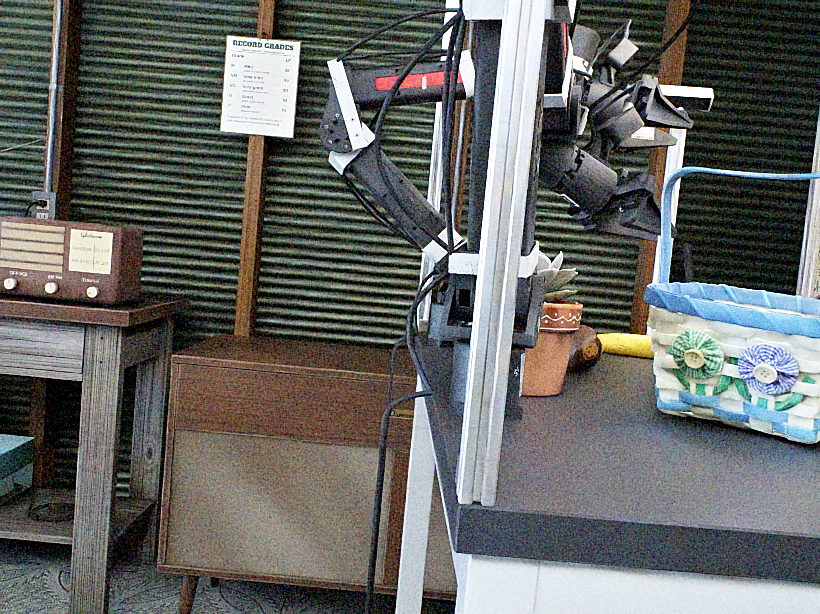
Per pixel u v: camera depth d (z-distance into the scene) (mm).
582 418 690
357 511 1838
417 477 1279
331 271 2480
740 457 597
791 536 430
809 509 477
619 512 438
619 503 454
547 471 508
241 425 1822
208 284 2485
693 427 696
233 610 2115
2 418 2526
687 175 2436
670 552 430
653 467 543
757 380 655
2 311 1882
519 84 414
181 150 2455
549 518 427
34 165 2468
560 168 884
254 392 1816
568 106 818
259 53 2336
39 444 2436
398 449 1820
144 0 2424
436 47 2420
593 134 896
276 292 2482
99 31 2438
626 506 450
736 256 2456
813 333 620
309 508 1840
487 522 427
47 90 2454
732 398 681
